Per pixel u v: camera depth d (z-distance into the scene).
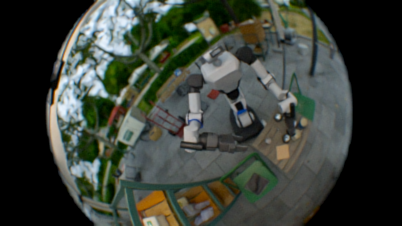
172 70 4.639
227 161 1.300
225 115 1.789
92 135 3.558
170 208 0.244
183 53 4.446
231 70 0.497
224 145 0.351
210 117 1.995
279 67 1.441
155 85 4.501
